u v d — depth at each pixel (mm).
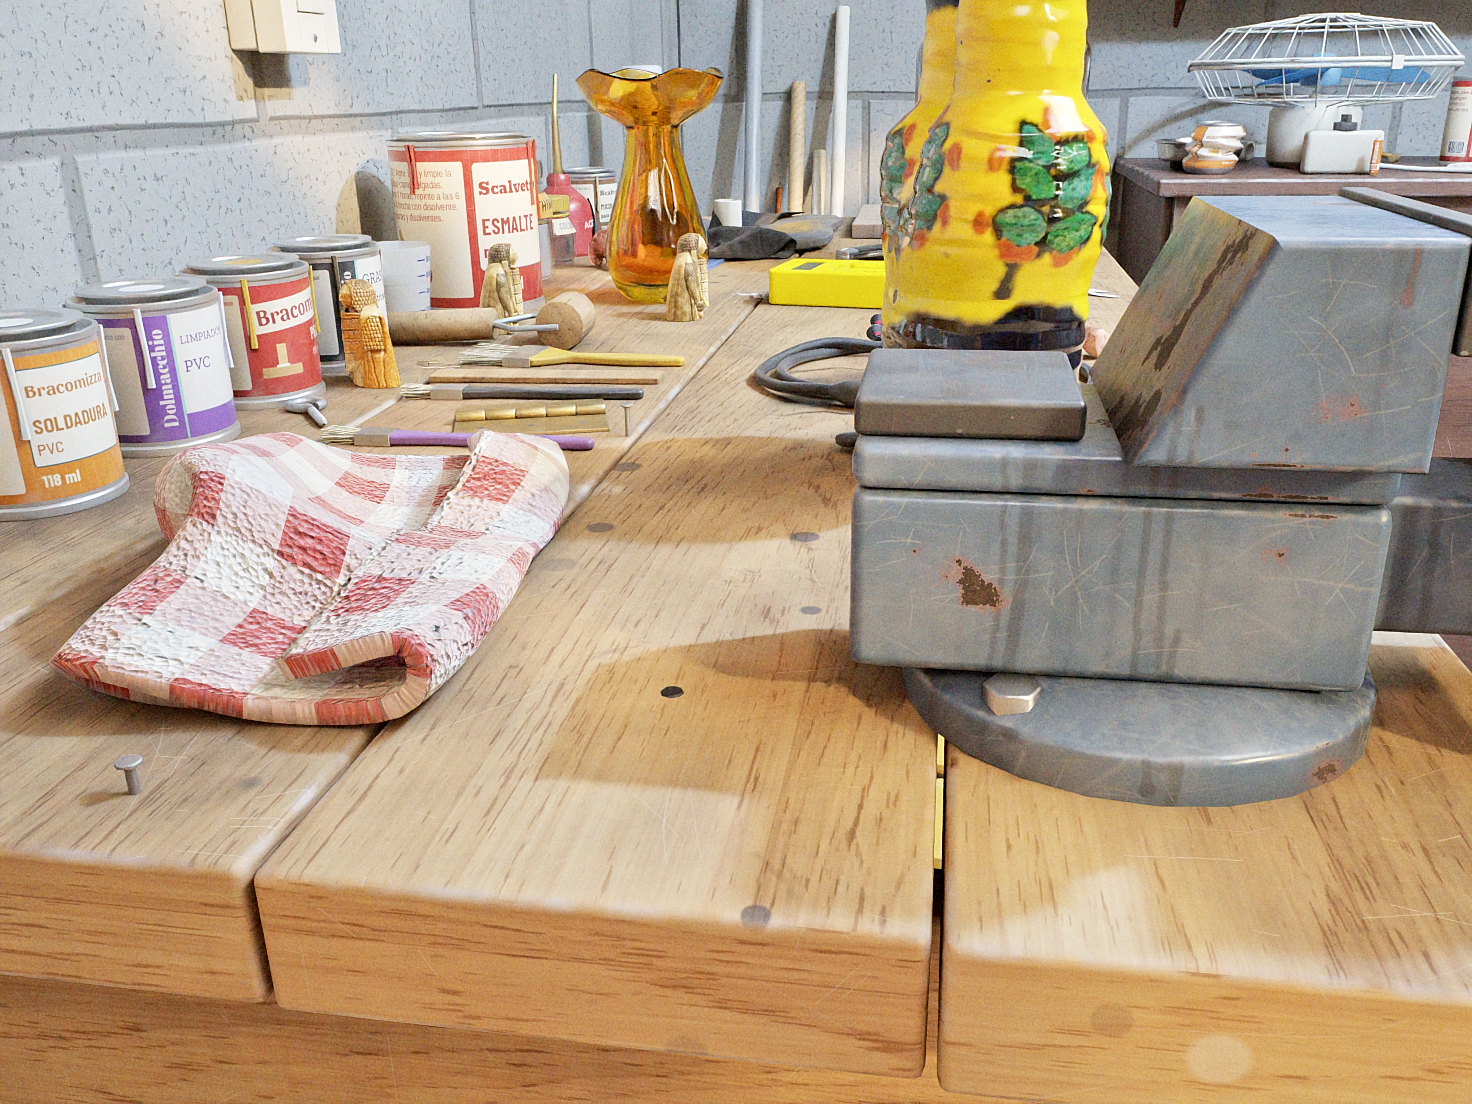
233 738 324
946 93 489
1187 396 264
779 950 251
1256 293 254
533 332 852
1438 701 332
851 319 878
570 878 264
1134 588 296
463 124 1138
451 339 810
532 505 446
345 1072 364
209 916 275
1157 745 286
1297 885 258
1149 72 1884
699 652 368
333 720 327
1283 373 259
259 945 279
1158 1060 242
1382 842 271
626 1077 346
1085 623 301
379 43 966
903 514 299
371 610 340
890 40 1929
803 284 926
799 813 286
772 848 273
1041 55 425
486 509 439
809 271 922
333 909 267
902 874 264
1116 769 286
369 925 267
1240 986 233
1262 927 245
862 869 266
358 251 728
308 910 268
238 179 784
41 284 618
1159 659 301
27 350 475
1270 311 255
